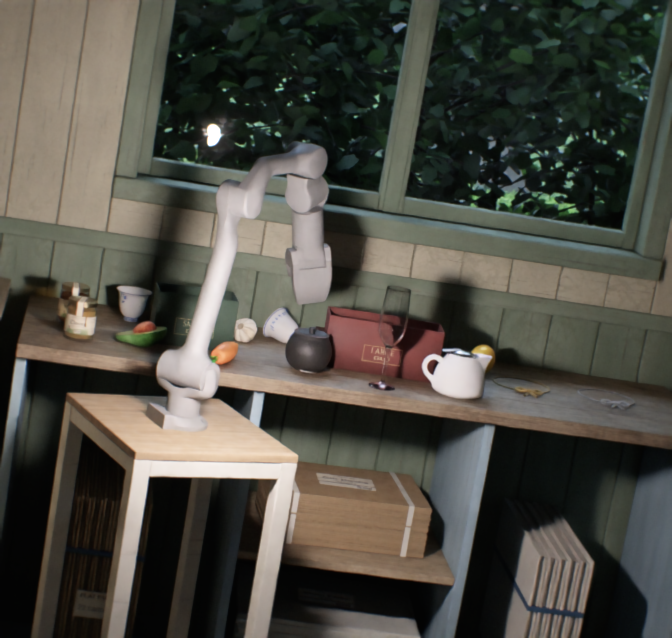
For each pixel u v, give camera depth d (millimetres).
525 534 4385
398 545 4292
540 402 4252
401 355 4236
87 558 4206
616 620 4694
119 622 3612
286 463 3690
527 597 4286
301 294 4032
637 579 4577
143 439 3623
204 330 3736
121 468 4350
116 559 3590
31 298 4399
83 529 4130
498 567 4597
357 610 4386
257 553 4157
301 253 3996
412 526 4286
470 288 4548
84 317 4055
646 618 4467
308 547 4251
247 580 4455
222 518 4378
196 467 3603
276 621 4250
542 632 4286
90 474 4267
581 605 4287
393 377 4244
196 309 3746
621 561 4723
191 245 4458
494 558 4651
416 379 4250
